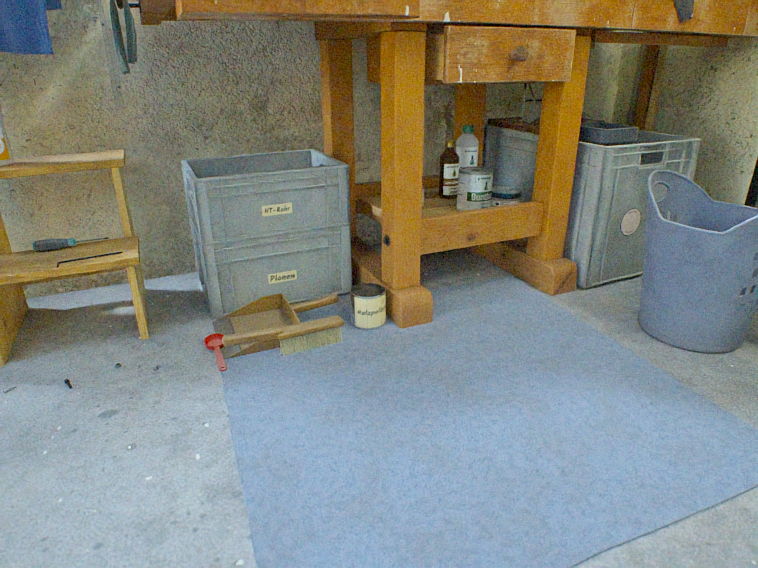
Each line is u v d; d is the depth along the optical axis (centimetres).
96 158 128.2
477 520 76.0
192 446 92.0
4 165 122.5
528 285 156.2
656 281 120.7
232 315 136.8
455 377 110.8
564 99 133.3
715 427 93.9
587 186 145.0
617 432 93.5
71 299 150.3
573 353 119.1
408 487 82.2
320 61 155.2
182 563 70.0
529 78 120.9
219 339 125.0
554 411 99.5
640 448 89.4
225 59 149.9
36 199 142.9
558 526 74.6
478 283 157.0
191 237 164.4
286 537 73.6
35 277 112.0
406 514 77.2
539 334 127.6
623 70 207.6
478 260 176.0
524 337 126.3
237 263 134.5
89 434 94.9
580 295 149.2
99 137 143.8
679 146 148.6
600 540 72.1
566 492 80.6
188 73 147.3
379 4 91.6
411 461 87.7
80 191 146.8
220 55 149.0
